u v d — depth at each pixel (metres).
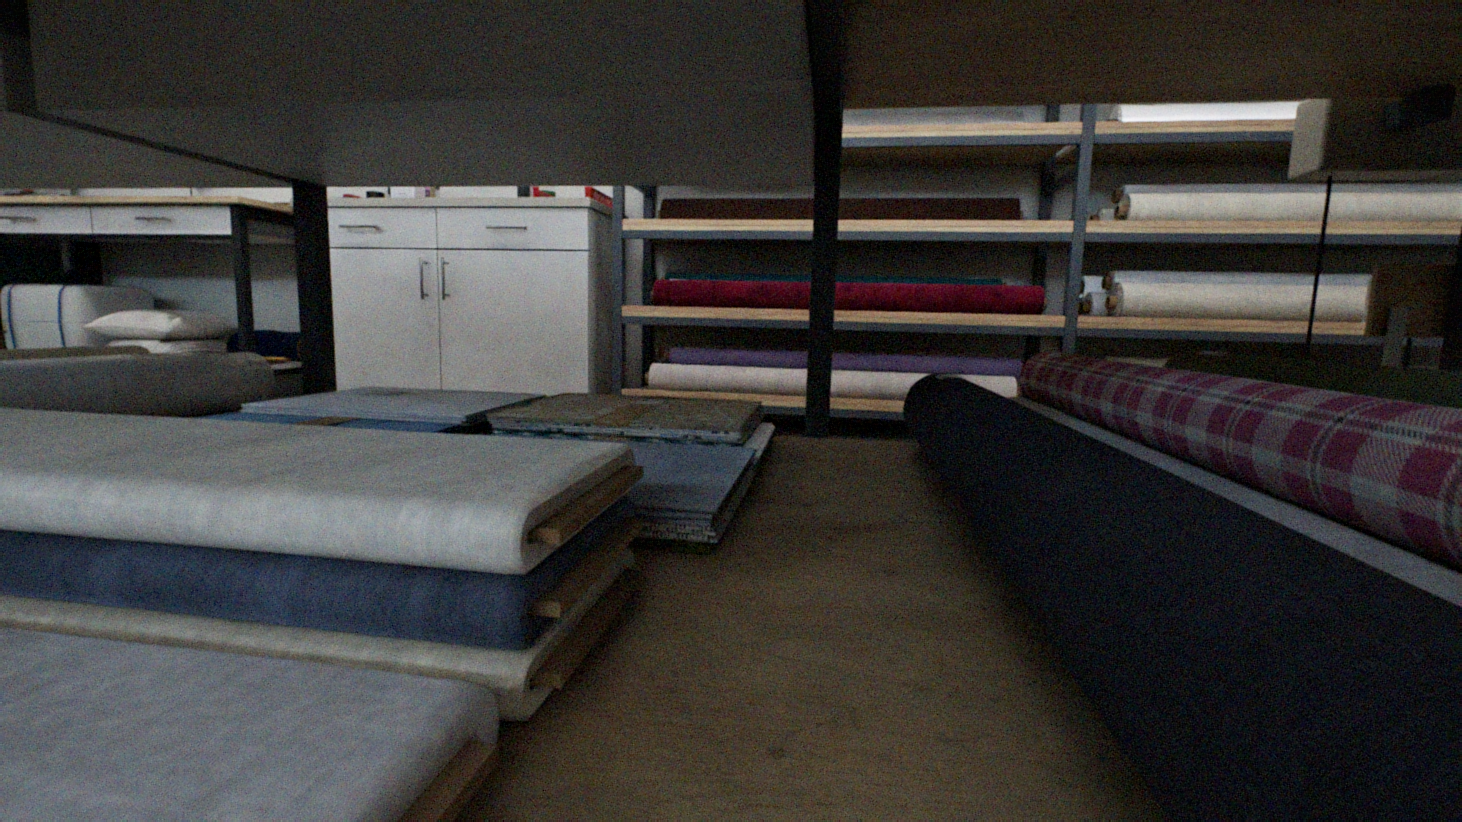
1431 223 2.159
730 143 0.951
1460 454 0.346
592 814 0.288
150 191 3.407
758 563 0.589
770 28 0.722
